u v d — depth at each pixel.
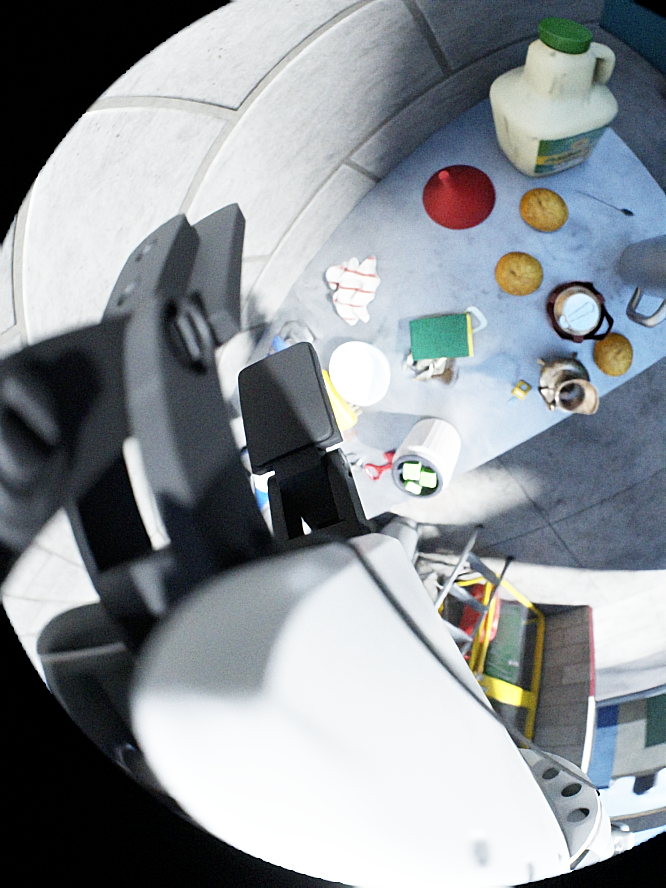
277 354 0.090
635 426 1.297
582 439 1.421
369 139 0.257
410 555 1.806
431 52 0.124
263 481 0.483
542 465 1.561
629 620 2.162
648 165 0.666
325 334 0.547
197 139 0.095
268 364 0.088
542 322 0.434
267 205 0.257
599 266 0.362
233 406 0.807
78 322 0.115
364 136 0.244
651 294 0.298
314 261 0.475
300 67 0.086
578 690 1.433
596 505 1.591
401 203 0.391
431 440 0.495
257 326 0.539
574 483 1.560
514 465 1.610
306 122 0.166
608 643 2.503
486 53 0.140
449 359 0.508
